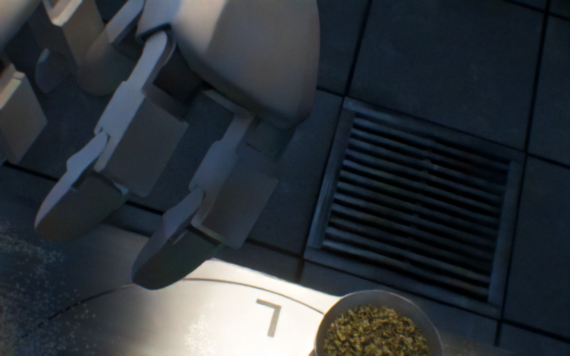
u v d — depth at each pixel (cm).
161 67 54.2
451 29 218.1
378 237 193.7
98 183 55.0
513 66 215.9
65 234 57.0
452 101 209.7
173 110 55.2
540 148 207.4
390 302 80.4
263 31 56.5
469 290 191.1
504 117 209.6
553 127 210.2
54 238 57.2
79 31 64.4
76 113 196.4
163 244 58.7
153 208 189.7
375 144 203.9
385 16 217.3
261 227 190.8
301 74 58.0
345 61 210.5
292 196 194.6
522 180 203.6
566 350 187.9
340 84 207.8
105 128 54.7
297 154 199.0
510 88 213.2
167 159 55.2
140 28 55.5
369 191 197.5
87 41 65.2
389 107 207.0
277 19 57.2
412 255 192.5
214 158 58.4
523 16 222.5
